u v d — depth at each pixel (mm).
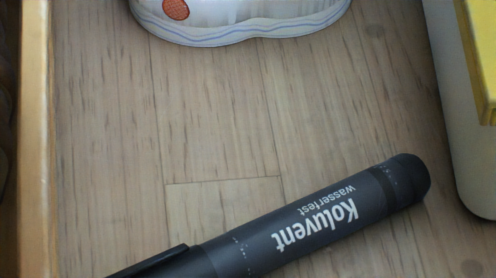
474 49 359
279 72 446
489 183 381
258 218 376
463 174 392
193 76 443
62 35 456
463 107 392
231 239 368
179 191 404
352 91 440
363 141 423
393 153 420
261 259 368
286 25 453
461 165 395
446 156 419
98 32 458
